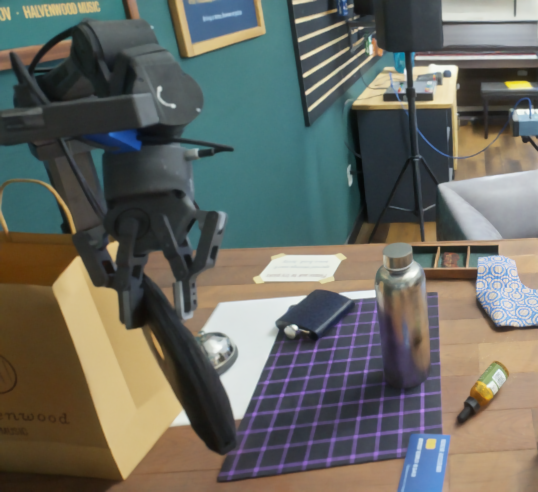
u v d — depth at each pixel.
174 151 0.500
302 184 2.151
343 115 2.860
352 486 0.601
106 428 0.581
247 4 1.640
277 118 1.894
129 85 0.465
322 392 0.733
